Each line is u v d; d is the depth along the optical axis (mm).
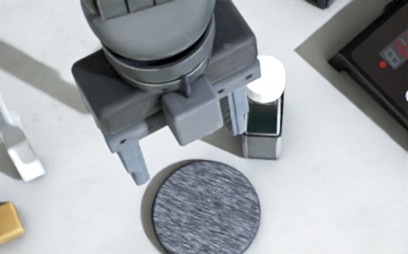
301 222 827
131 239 831
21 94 881
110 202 843
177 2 559
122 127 626
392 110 831
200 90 617
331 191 835
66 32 899
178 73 590
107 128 620
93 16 561
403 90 829
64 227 838
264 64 750
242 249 812
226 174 833
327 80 868
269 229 827
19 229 822
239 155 850
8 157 862
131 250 828
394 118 847
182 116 610
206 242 815
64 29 900
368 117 855
